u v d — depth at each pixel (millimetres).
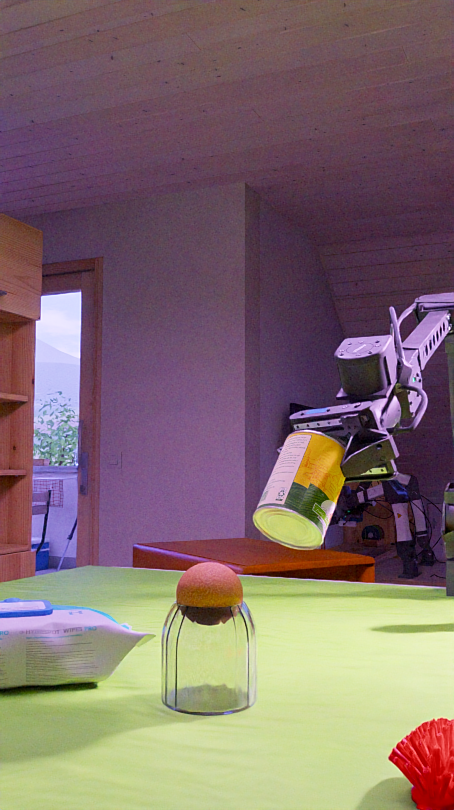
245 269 3699
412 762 550
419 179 3682
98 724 718
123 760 629
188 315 3794
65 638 834
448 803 535
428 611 1289
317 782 586
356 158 3436
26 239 2586
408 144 3281
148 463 3821
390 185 3764
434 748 549
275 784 582
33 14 2332
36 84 2767
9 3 2274
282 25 2393
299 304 4449
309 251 4661
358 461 814
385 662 951
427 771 532
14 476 2620
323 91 2819
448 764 538
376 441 829
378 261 4782
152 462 3812
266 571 2247
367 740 677
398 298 4972
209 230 3783
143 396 3861
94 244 4051
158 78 2727
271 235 4050
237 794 564
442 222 4330
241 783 584
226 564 2296
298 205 4064
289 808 540
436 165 3509
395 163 3489
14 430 2635
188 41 2486
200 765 619
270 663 946
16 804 544
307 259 4618
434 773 544
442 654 991
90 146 3312
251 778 593
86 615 863
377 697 805
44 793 563
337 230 4489
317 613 1273
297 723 723
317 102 2905
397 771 607
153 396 3838
